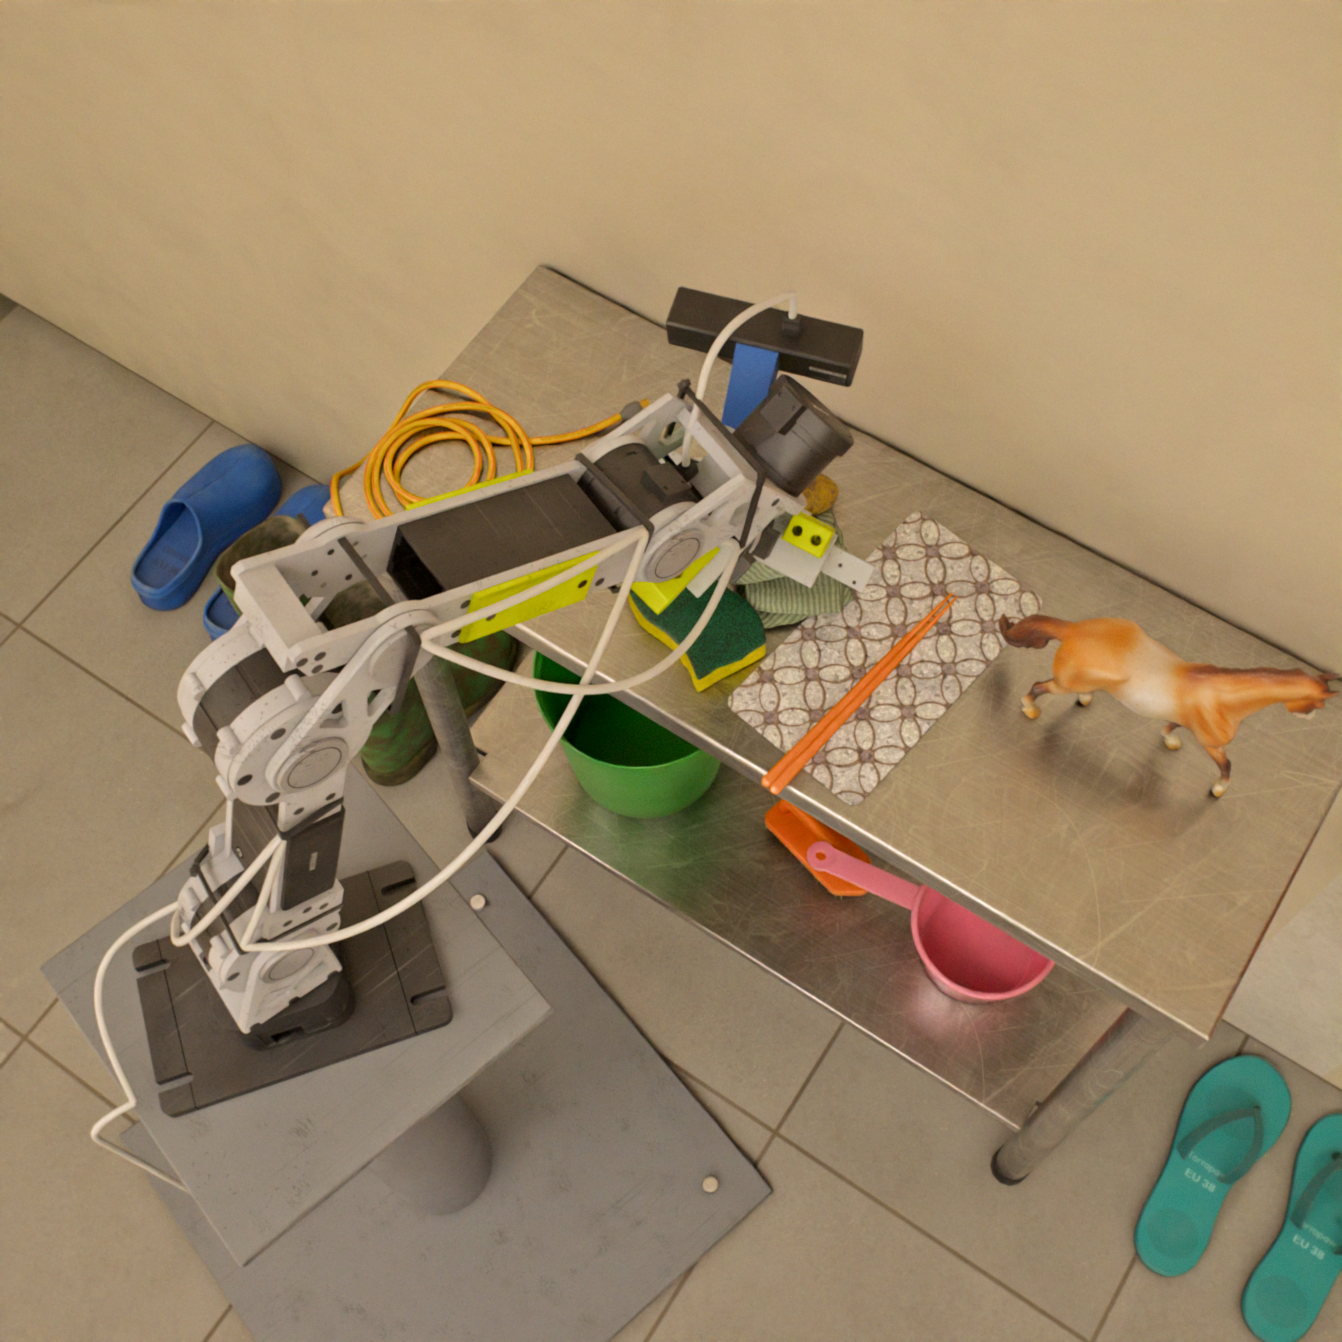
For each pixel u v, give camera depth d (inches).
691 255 51.47
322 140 59.41
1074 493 49.47
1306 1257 68.45
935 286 45.73
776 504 37.65
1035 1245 69.52
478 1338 67.91
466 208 57.23
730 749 47.94
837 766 47.50
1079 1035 64.97
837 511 51.64
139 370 91.50
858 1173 71.07
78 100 68.80
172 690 82.83
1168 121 36.59
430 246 60.87
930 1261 69.33
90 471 89.16
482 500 34.51
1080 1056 64.59
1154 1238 68.96
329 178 61.33
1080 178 39.45
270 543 73.25
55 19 64.26
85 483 88.81
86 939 46.46
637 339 54.99
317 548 32.16
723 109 45.12
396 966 45.46
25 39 67.21
